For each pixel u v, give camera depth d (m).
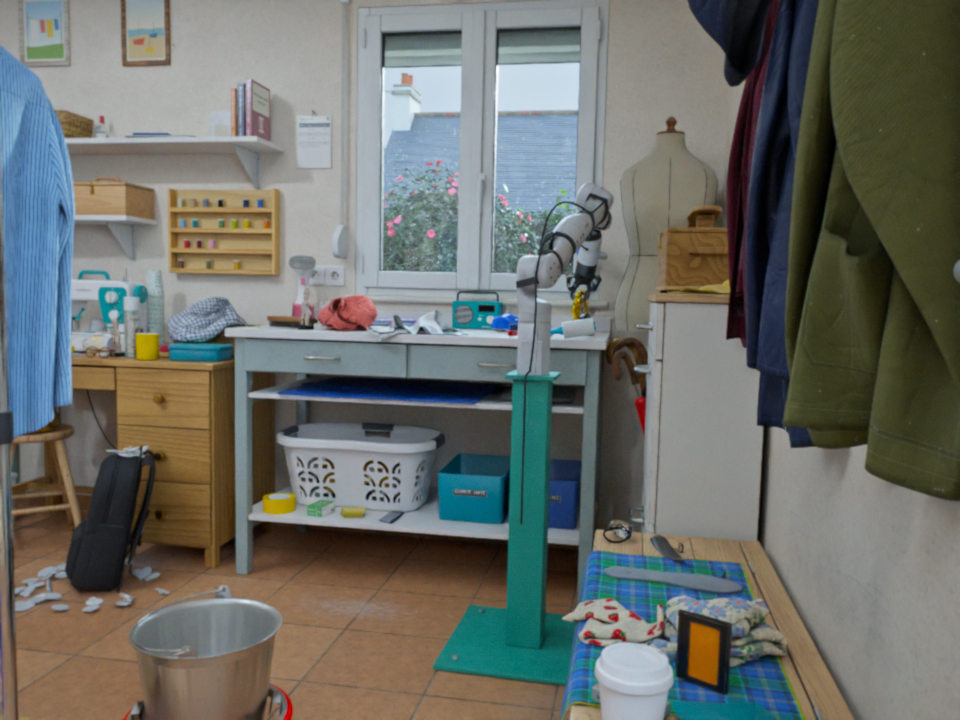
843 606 1.197
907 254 0.765
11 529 1.400
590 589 1.483
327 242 3.285
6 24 3.459
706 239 2.051
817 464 1.390
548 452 2.260
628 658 0.933
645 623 1.261
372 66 3.171
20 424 1.588
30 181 1.549
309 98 3.247
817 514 1.376
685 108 2.992
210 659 1.540
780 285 1.229
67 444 3.581
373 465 2.853
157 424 2.865
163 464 2.874
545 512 2.251
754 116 1.609
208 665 1.541
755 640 1.207
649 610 1.395
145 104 3.376
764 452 1.911
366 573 2.876
